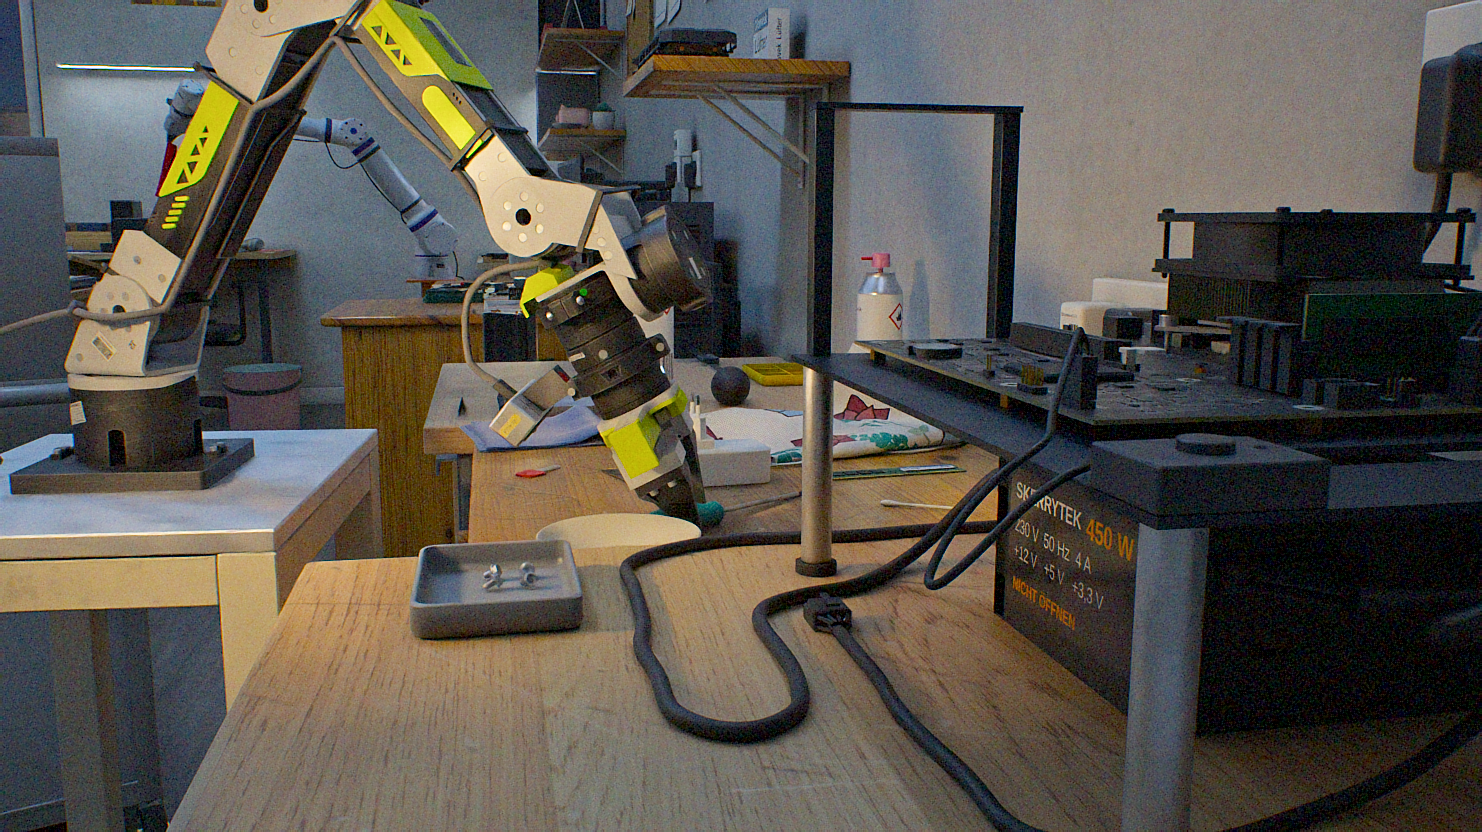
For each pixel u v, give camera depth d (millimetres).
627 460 788
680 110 3167
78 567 796
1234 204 834
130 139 6017
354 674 479
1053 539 493
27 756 1768
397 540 3113
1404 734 426
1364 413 380
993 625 539
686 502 844
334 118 6189
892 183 1534
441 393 1665
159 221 901
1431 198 660
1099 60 1011
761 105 2243
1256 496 281
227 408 5764
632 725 432
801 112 1943
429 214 5629
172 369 957
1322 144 745
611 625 538
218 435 1150
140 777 1860
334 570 621
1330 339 411
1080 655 474
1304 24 758
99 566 797
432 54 828
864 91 1635
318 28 876
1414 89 670
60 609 799
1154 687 292
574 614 529
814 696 458
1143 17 942
